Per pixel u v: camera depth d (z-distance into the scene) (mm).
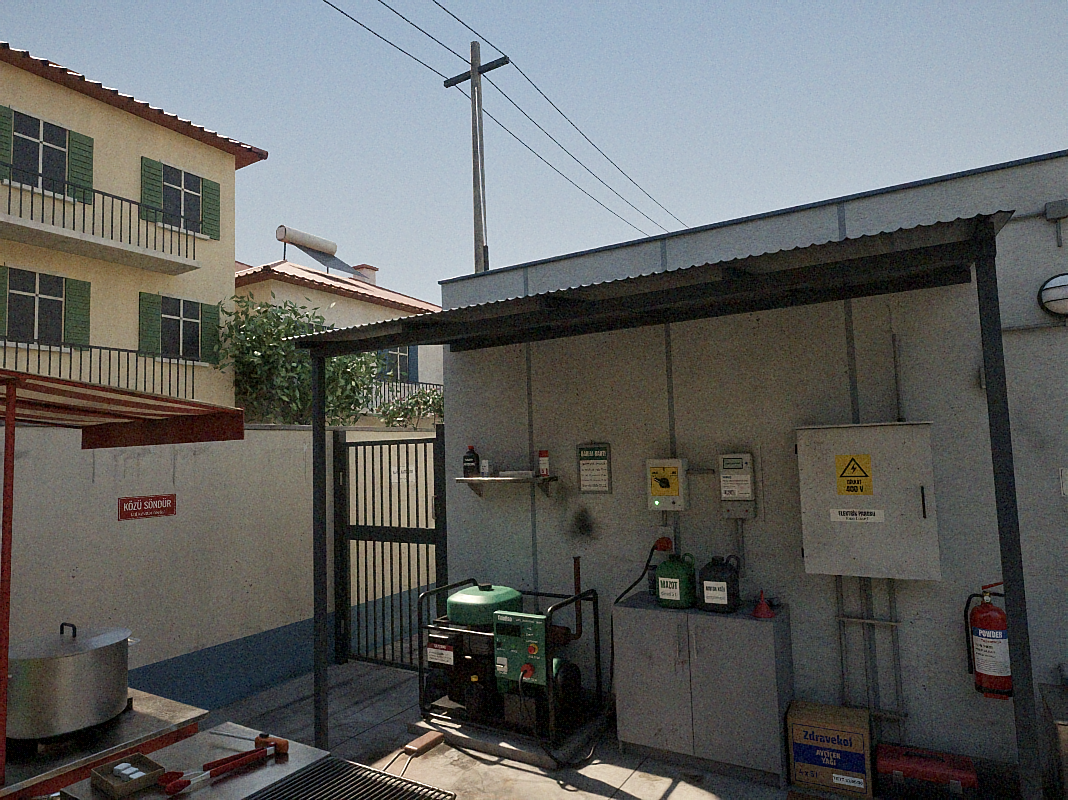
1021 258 3103
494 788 3267
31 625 3590
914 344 3314
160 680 4154
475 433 4710
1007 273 3128
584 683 4168
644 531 4010
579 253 4319
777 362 3654
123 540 4024
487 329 3084
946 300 3252
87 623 3824
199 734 1851
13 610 3525
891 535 3160
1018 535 2013
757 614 3296
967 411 3184
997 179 3168
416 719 4006
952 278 3208
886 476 3183
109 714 1983
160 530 4219
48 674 1880
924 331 3294
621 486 4103
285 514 5035
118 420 2586
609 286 2679
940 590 3205
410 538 5017
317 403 3682
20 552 3570
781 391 3636
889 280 3350
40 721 1866
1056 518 2988
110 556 3955
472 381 4747
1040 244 3068
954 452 3203
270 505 4927
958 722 3140
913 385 3307
